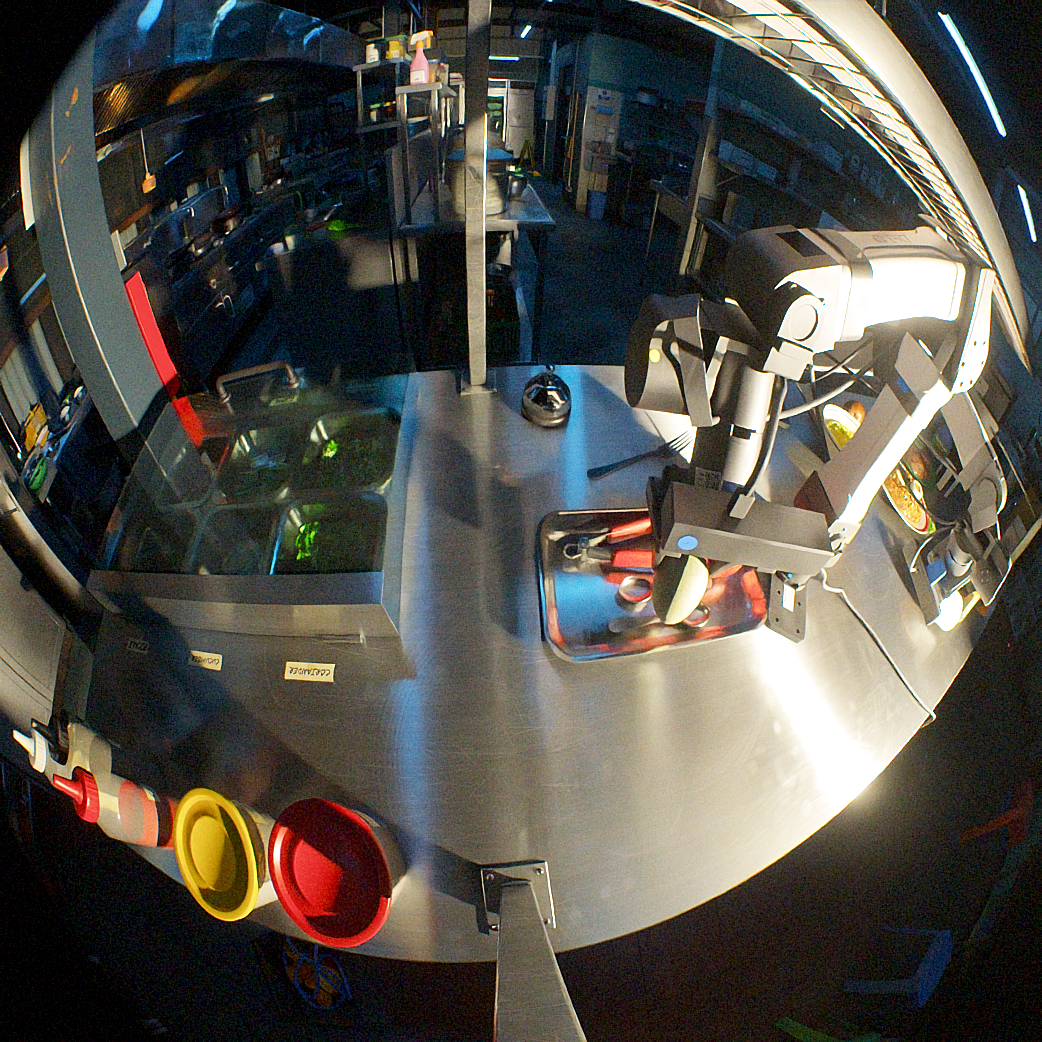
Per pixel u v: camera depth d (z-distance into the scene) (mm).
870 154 1417
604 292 2988
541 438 576
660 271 3507
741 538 197
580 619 416
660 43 5166
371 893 182
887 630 404
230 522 464
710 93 1466
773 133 1454
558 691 369
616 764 327
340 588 332
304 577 333
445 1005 553
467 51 277
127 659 285
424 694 356
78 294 231
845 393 809
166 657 310
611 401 643
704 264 2316
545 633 387
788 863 797
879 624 411
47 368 739
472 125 349
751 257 192
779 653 395
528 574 445
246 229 2063
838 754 309
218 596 304
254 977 405
